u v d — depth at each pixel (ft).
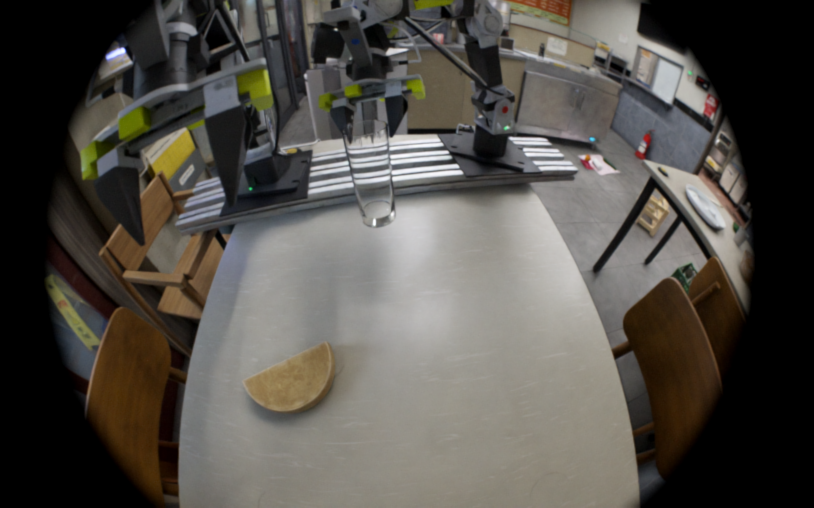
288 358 1.052
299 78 5.790
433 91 6.402
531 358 1.121
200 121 0.486
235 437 0.864
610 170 6.830
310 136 7.891
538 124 7.000
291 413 0.943
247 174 1.653
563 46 6.230
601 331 1.166
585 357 1.086
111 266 1.375
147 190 1.800
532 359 1.117
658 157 7.153
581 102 6.080
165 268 2.703
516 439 0.880
